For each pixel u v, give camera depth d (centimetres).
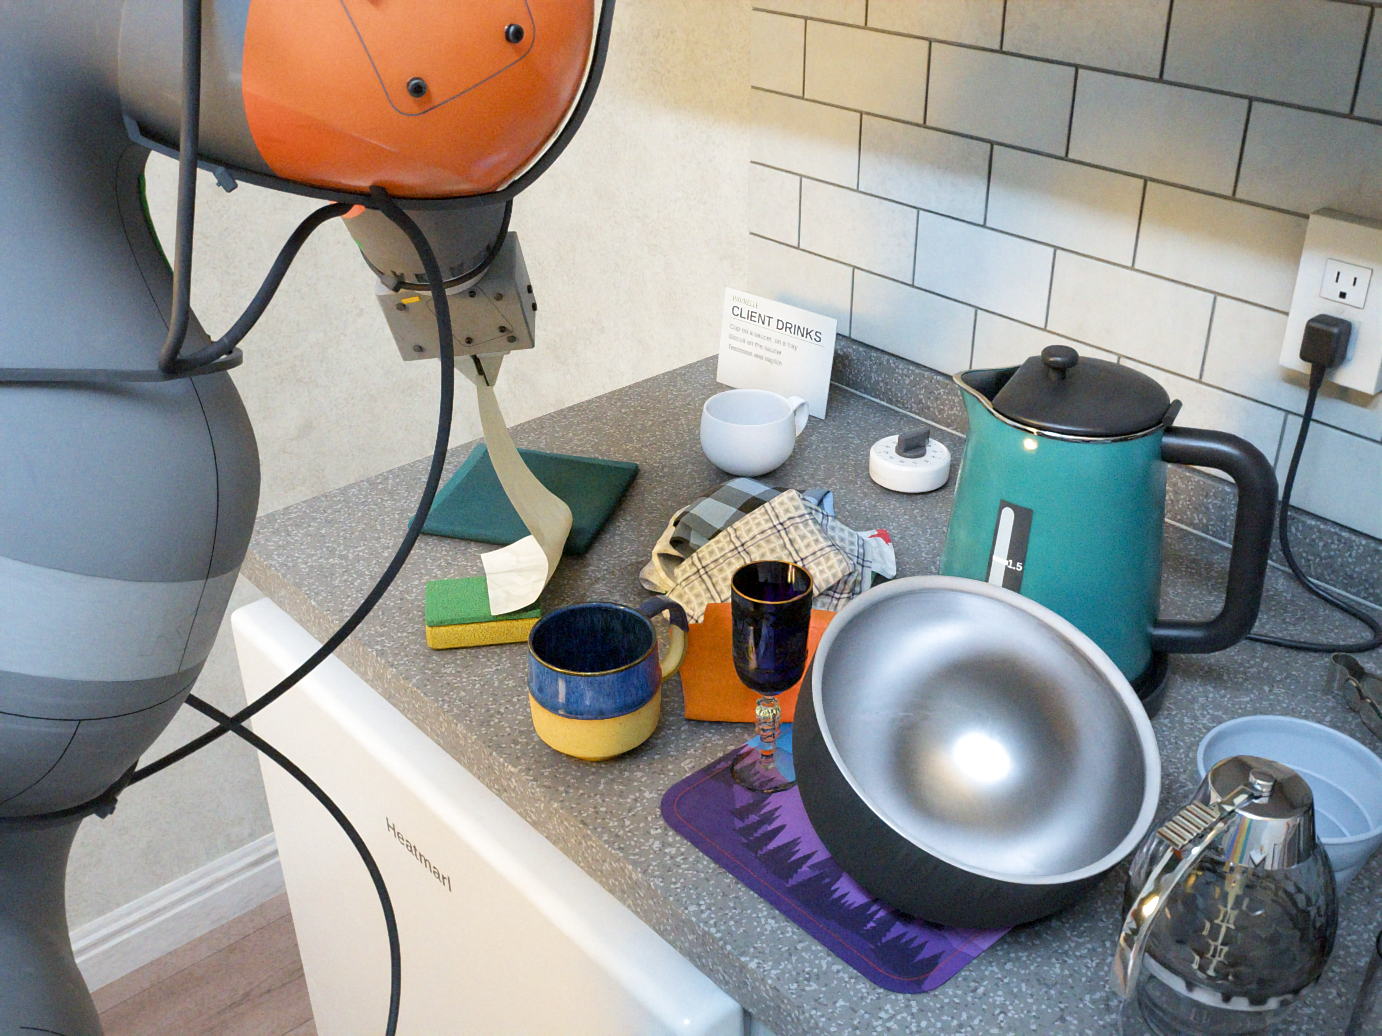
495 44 37.7
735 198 146.6
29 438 37.5
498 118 39.3
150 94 37.2
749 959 74.9
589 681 84.3
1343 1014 71.0
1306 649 99.9
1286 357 102.1
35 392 37.5
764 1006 74.9
